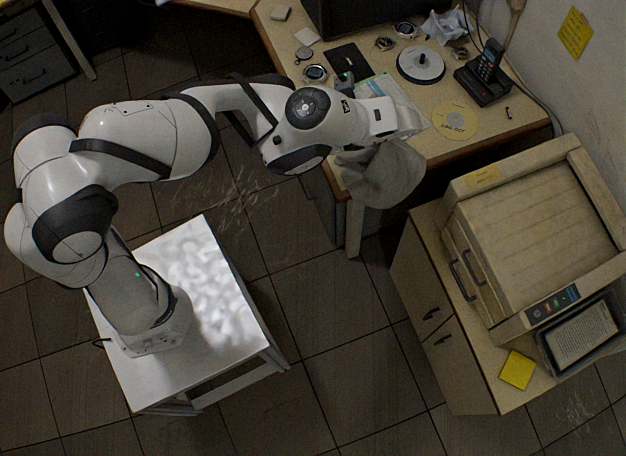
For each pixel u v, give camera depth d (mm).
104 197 568
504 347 1117
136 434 1629
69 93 2221
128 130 563
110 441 1616
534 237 1011
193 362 1150
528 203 1043
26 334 1777
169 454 1598
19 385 1696
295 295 1804
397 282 1686
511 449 1549
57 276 684
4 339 1769
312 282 1819
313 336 1745
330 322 1762
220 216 1931
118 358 1157
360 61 1247
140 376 1139
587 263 990
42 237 528
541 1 1034
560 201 1049
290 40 1295
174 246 1262
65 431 1628
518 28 1183
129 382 1134
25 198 547
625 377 1604
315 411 1647
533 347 1111
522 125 1169
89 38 2182
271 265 1849
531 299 956
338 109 743
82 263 703
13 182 2049
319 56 1269
